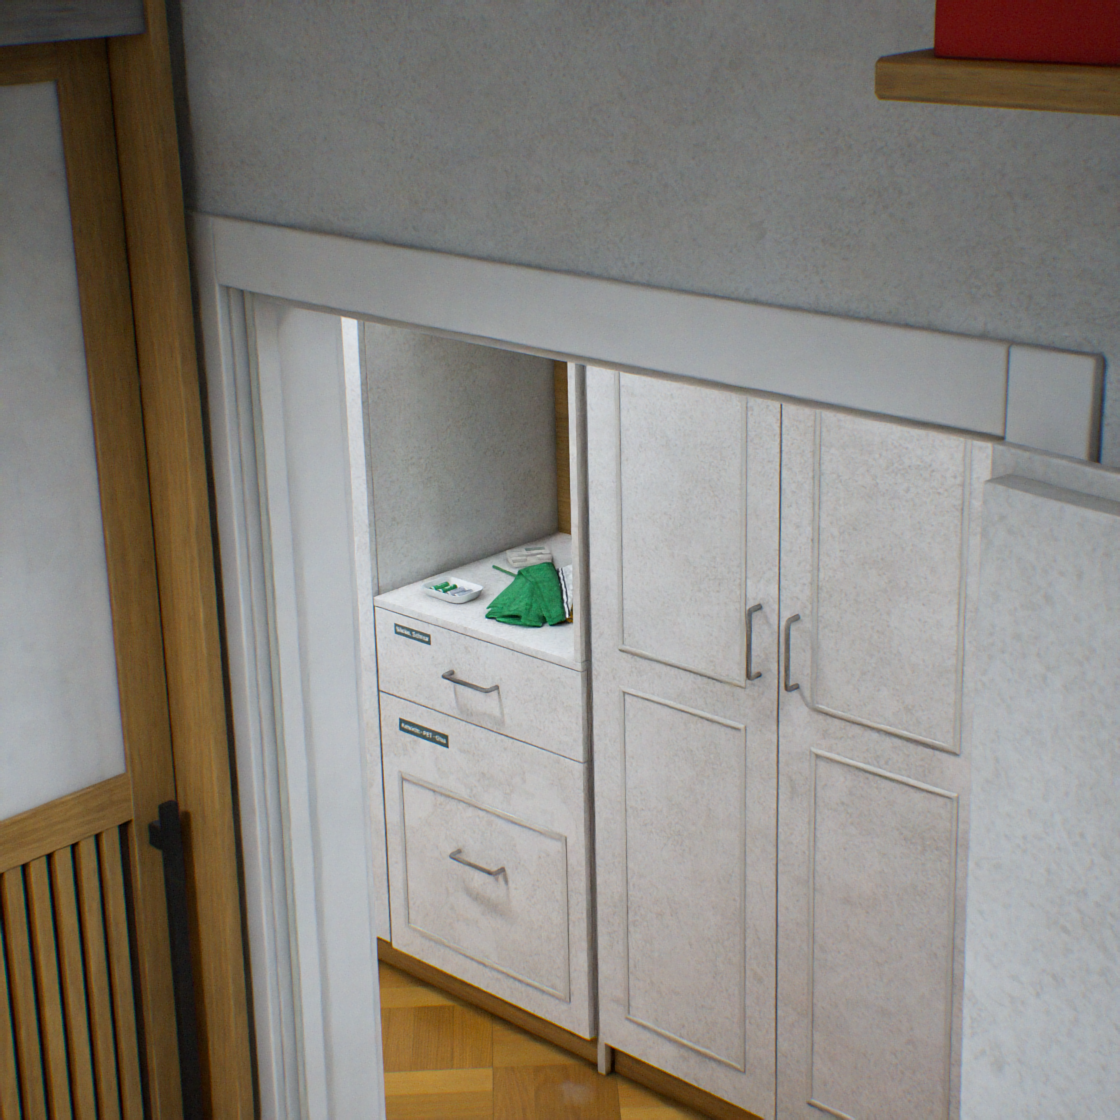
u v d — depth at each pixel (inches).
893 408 58.32
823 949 152.85
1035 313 55.25
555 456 190.74
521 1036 179.69
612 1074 174.00
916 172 56.63
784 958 155.70
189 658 82.00
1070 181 53.67
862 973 150.88
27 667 78.70
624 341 64.44
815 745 148.51
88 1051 84.31
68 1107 84.17
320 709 85.12
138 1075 86.46
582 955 170.74
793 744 149.88
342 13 70.07
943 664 139.26
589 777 166.08
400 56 68.74
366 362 171.80
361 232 72.12
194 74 76.01
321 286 73.37
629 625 157.99
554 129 64.99
